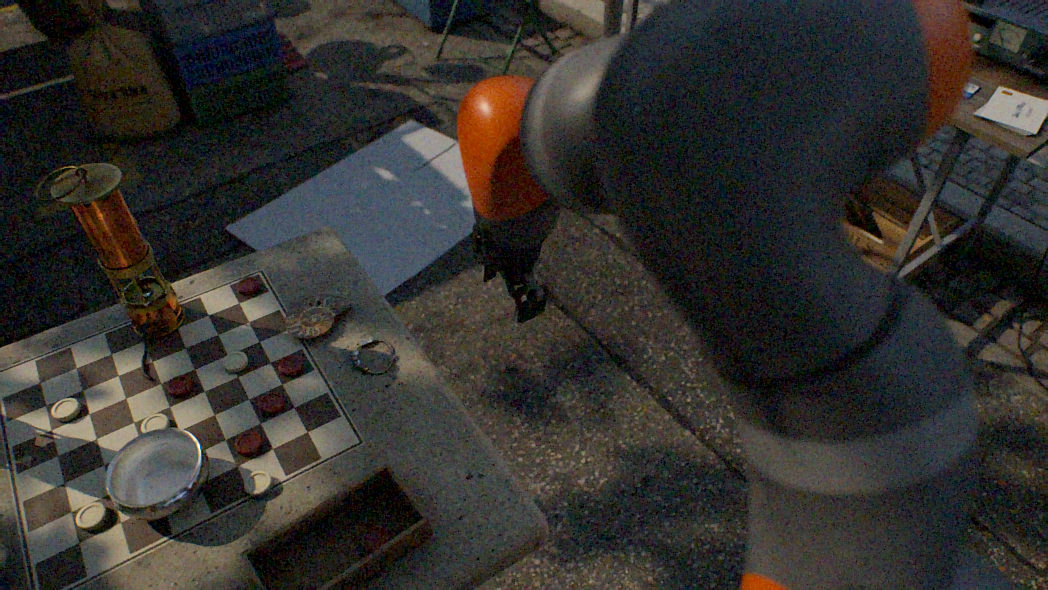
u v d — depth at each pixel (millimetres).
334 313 1139
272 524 904
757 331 367
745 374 397
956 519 402
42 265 2308
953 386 387
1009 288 2282
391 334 1127
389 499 925
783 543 437
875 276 376
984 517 1728
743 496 1762
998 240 2291
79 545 881
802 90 322
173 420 1011
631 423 1908
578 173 522
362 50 3333
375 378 1067
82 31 3452
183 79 2709
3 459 965
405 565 870
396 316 1160
